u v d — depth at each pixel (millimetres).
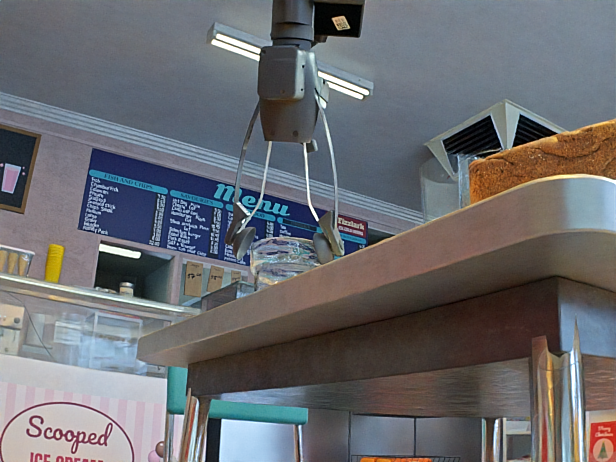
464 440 3327
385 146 5322
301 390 674
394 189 6188
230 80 4437
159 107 4829
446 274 394
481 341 430
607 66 3950
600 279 393
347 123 4975
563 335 373
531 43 3809
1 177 4509
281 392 714
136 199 5114
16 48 4024
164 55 4146
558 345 371
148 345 869
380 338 531
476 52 3960
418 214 6754
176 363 930
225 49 4072
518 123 4768
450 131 4981
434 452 3193
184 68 4298
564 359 371
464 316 450
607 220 310
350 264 465
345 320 546
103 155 5047
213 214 5475
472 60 4050
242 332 630
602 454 2027
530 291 401
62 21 3756
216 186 5564
